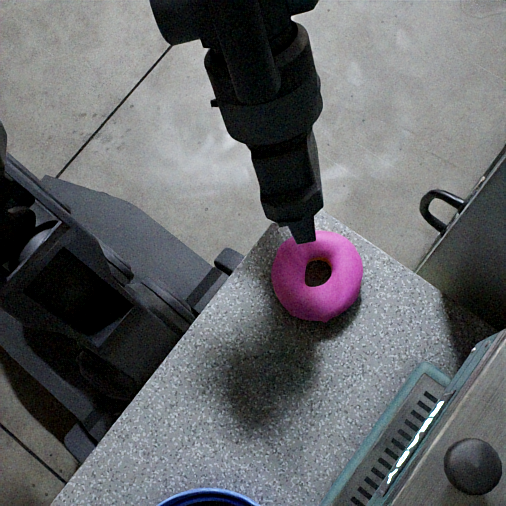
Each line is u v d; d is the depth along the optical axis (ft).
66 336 4.965
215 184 5.815
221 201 5.768
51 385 4.874
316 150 2.088
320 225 2.532
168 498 2.203
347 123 5.888
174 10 1.573
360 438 2.314
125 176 5.892
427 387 2.218
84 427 4.911
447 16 6.109
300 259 2.377
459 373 1.619
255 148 1.892
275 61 1.635
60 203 2.990
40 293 3.151
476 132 5.784
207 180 5.830
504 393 1.380
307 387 2.373
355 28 6.139
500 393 1.380
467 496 1.331
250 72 1.554
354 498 2.139
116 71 6.185
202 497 2.257
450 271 2.507
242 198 5.763
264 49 1.537
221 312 2.467
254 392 2.380
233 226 5.699
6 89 6.211
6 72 6.260
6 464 5.288
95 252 3.089
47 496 5.201
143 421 2.379
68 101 6.133
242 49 1.512
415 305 2.426
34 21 6.393
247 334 2.438
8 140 6.065
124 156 5.945
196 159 5.891
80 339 3.187
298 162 1.853
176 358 2.432
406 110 5.884
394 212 5.637
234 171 5.836
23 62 6.277
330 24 6.168
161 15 1.581
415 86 5.941
